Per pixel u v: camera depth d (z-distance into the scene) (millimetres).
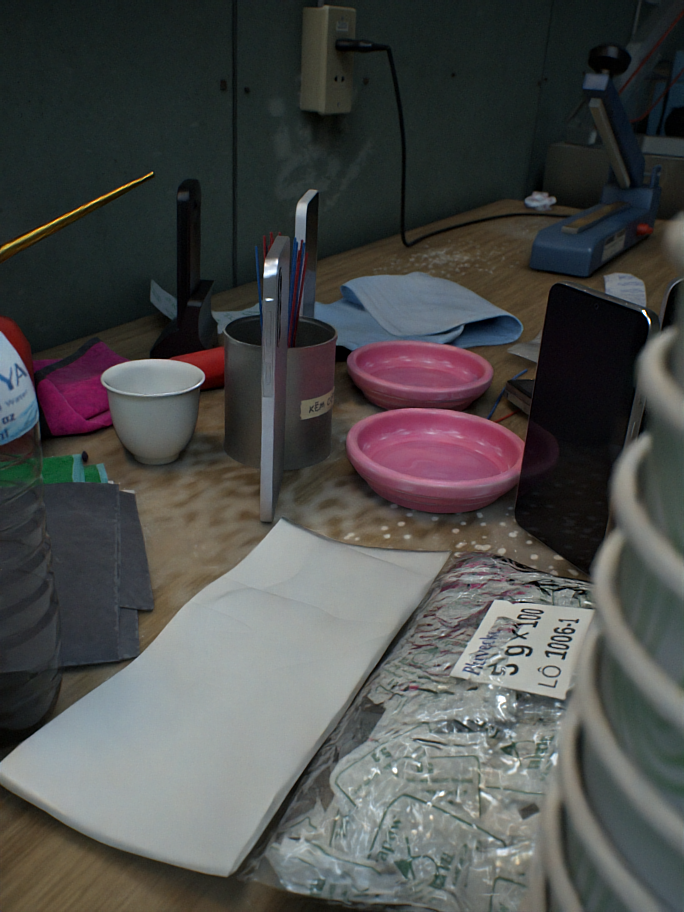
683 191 1724
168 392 627
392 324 900
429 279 965
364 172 1258
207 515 546
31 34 717
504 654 348
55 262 802
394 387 685
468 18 1425
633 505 113
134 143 849
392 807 291
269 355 485
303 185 1128
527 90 1746
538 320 982
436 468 602
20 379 310
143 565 478
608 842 125
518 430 695
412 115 1342
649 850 114
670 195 1738
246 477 596
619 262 1282
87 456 603
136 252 891
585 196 1821
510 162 1767
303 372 582
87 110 788
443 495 537
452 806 292
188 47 880
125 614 442
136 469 598
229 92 953
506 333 914
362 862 284
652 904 113
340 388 758
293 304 586
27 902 300
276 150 1056
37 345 809
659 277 1207
